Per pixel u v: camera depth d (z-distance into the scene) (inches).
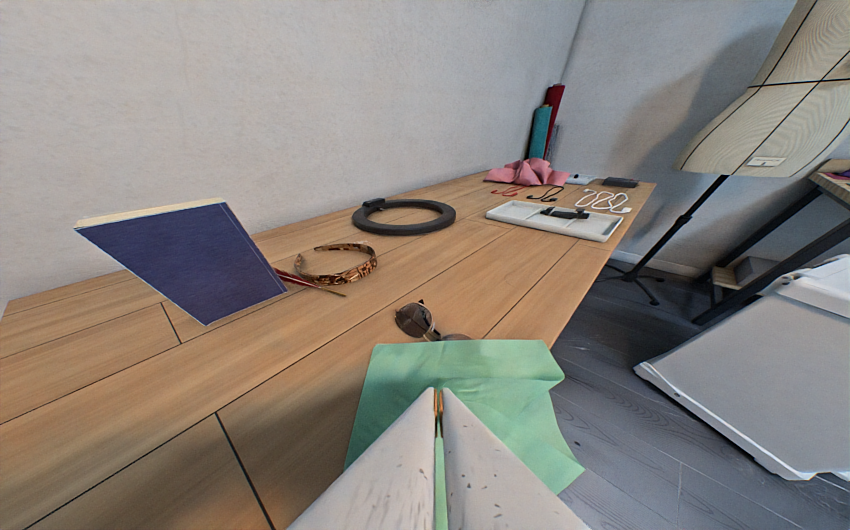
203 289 11.20
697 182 47.32
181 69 15.12
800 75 27.01
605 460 27.35
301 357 10.28
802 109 27.99
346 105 23.11
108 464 7.18
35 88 12.20
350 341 10.95
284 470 6.93
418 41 24.86
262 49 17.19
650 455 27.63
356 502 2.06
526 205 25.87
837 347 19.55
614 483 25.63
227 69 16.49
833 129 27.90
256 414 8.30
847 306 18.30
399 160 31.11
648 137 47.71
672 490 25.02
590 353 39.68
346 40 20.44
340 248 18.65
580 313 47.75
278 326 11.90
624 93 46.14
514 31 33.77
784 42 27.02
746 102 30.68
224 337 11.38
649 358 38.54
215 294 11.69
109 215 8.73
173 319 12.57
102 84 13.46
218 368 9.93
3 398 9.08
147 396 8.98
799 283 19.97
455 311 12.46
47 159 13.45
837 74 25.71
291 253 18.63
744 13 34.46
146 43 13.78
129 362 10.32
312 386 9.13
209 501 6.40
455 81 30.94
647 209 54.63
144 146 15.66
